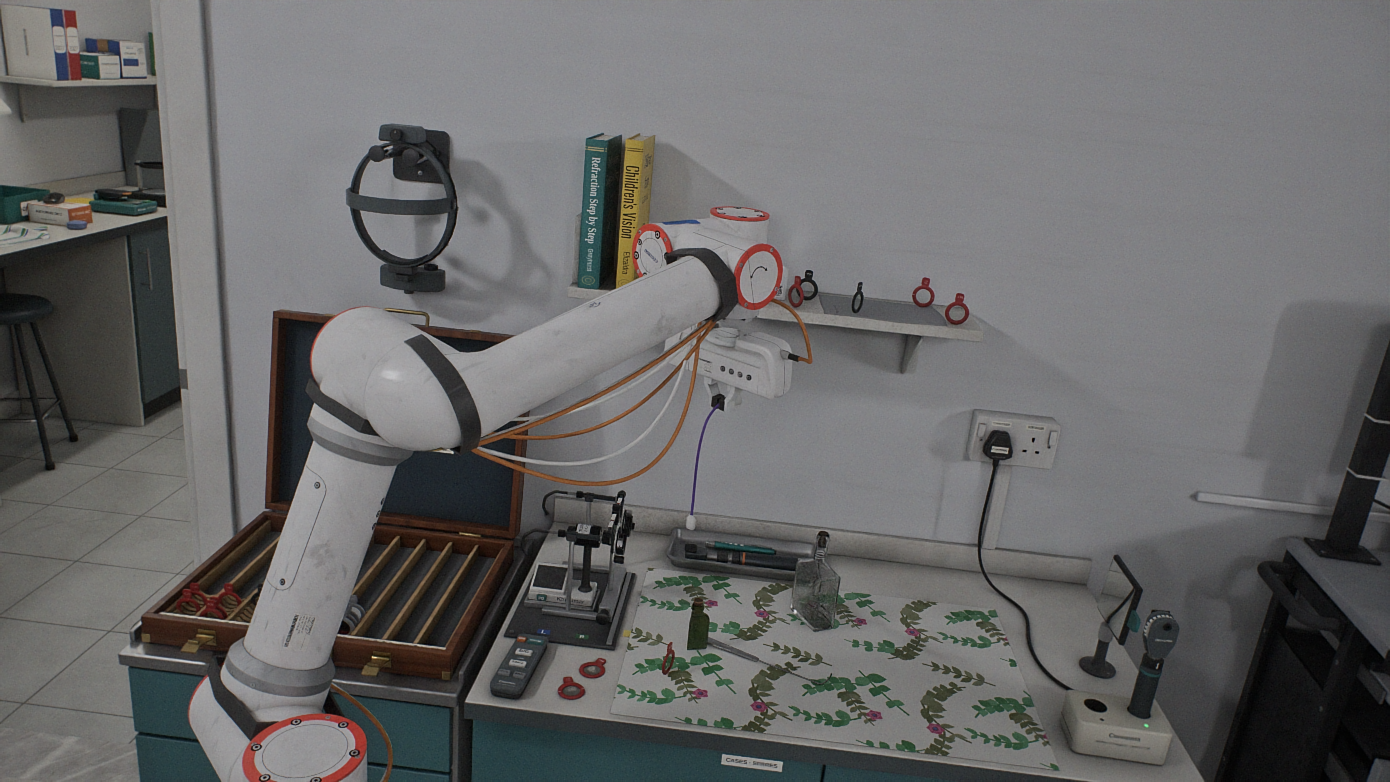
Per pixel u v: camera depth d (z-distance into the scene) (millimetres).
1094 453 1776
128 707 2455
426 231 1743
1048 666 1564
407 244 1753
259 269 1788
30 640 2675
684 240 1193
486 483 1767
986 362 1739
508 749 1393
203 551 1963
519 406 986
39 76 3855
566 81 1645
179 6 1640
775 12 1587
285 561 1043
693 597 1662
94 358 4032
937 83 1602
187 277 1787
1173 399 1734
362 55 1658
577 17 1613
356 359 999
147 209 4038
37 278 3942
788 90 1623
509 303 1772
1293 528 1791
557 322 1026
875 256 1696
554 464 1065
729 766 1373
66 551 3124
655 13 1602
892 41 1588
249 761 959
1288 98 1569
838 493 1837
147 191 4258
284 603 1041
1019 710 1443
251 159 1727
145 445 3939
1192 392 1727
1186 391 1728
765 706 1396
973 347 1732
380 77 1667
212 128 1715
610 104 1652
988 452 1721
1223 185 1617
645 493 1868
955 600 1738
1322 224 1624
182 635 1428
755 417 1804
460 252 1750
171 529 3319
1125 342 1709
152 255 4024
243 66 1678
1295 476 1760
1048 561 1830
